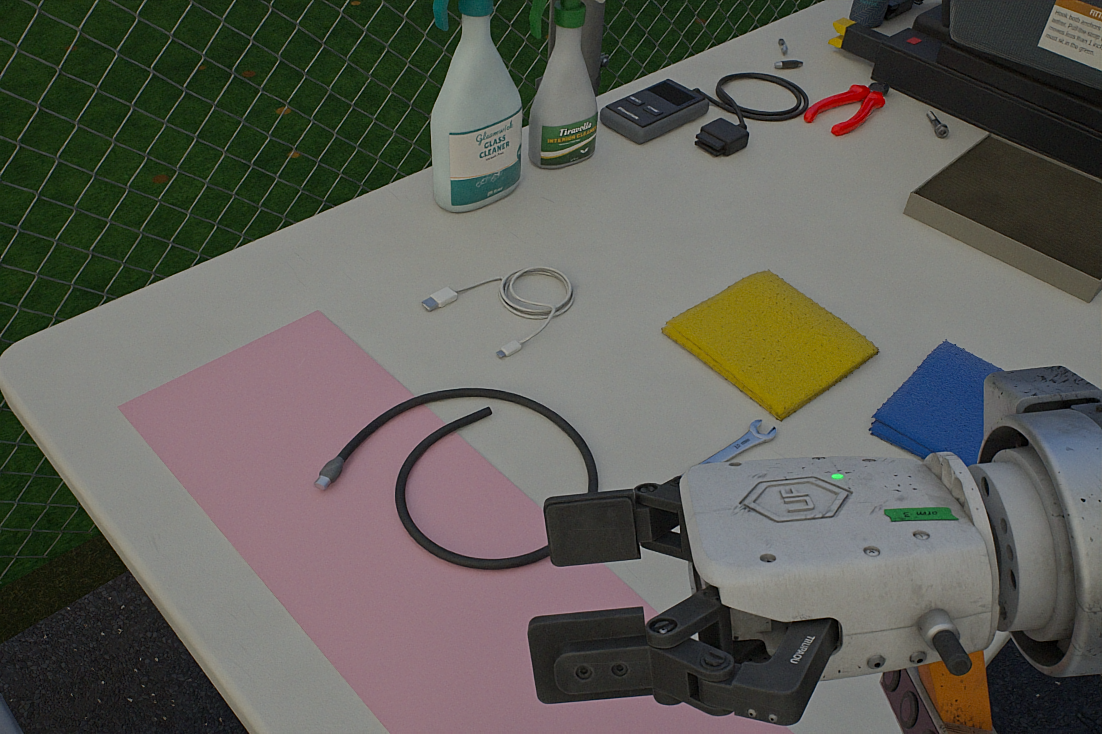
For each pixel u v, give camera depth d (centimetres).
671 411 84.8
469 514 75.3
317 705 63.6
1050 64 110.3
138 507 74.2
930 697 39.0
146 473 76.6
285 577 70.3
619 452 81.0
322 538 73.0
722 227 105.3
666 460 80.6
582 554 42.5
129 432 79.6
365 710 63.5
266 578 70.2
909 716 39.8
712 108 124.2
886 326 94.8
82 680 141.8
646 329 92.4
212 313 90.6
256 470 77.3
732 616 34.5
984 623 33.0
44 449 79.8
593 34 169.8
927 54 126.4
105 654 145.0
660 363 89.1
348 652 66.3
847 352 89.6
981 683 37.3
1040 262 100.7
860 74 133.5
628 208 106.9
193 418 80.9
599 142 116.7
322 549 72.2
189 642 67.1
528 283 96.5
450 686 64.9
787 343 90.3
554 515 42.0
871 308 96.7
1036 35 110.0
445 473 78.2
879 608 32.3
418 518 74.8
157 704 139.8
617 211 106.4
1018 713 146.4
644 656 32.1
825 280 99.5
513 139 102.7
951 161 112.6
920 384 87.4
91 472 76.4
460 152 98.8
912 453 82.4
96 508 74.2
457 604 69.5
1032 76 116.9
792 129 121.5
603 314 93.7
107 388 83.0
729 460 81.0
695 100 120.4
